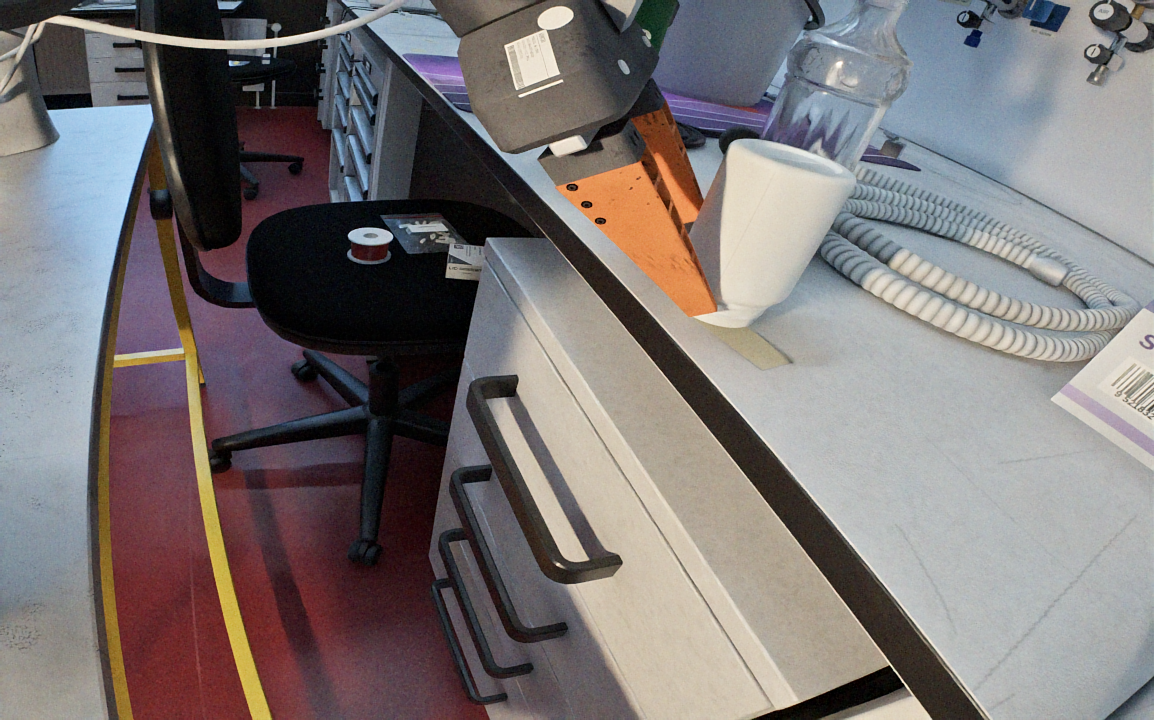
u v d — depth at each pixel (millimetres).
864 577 160
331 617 918
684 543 289
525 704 573
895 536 170
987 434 226
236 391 1308
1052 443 230
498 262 493
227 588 800
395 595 979
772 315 273
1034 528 182
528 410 466
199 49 442
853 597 164
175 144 474
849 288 319
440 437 1175
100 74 2247
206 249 604
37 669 192
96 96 2318
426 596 990
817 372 240
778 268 225
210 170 508
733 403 212
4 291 387
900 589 153
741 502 312
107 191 548
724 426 216
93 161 608
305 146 2712
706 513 301
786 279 231
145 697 726
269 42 375
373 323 743
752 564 278
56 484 270
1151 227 618
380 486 1052
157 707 719
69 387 326
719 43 694
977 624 145
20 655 195
